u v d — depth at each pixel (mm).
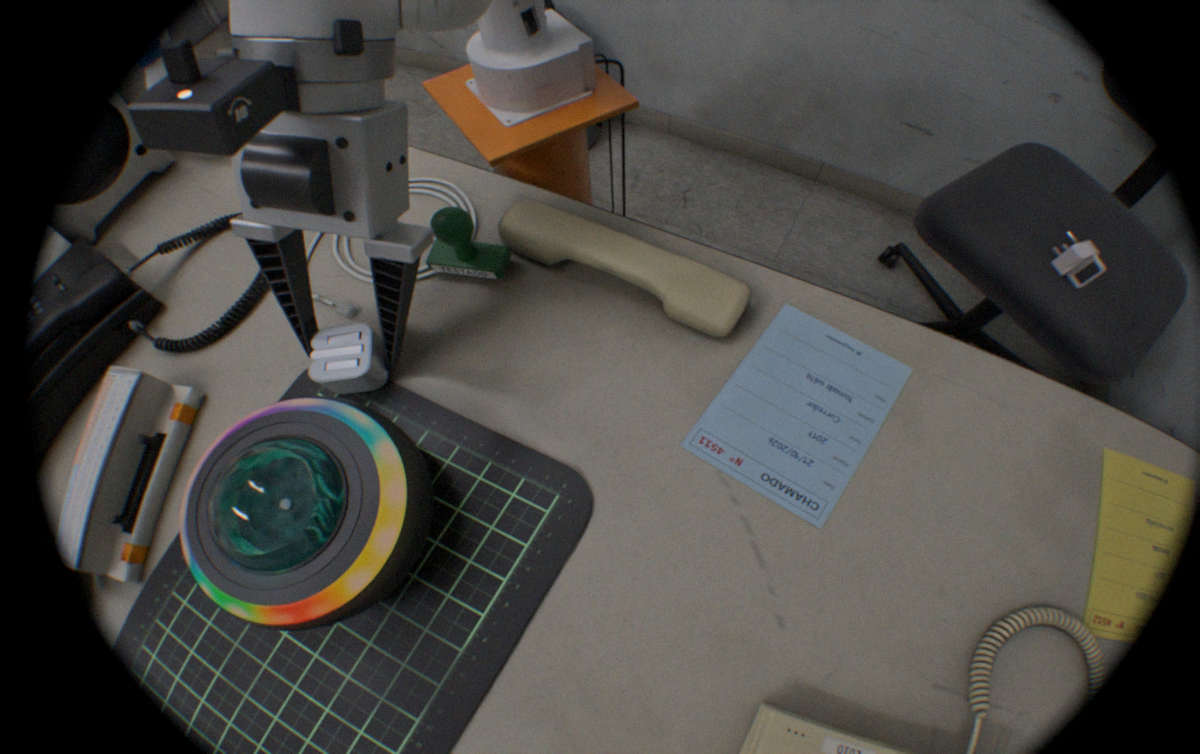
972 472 327
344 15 193
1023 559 302
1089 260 679
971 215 772
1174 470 321
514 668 284
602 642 290
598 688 279
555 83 606
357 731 265
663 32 1185
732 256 402
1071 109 888
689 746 265
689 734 268
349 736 264
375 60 217
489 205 428
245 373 366
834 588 300
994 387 353
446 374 363
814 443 338
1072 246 683
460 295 391
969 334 1058
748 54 1145
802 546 311
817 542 312
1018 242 752
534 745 266
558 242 369
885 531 313
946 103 1028
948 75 970
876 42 982
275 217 256
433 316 384
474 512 319
